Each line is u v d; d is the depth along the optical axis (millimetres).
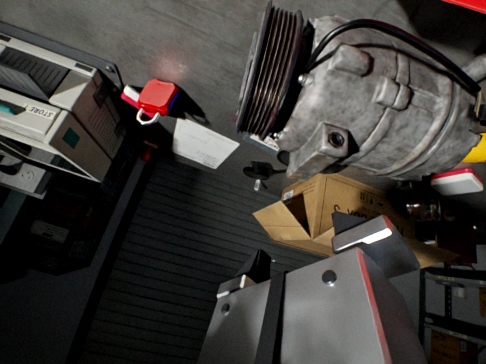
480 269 1554
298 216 511
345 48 123
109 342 1420
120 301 1520
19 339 1278
